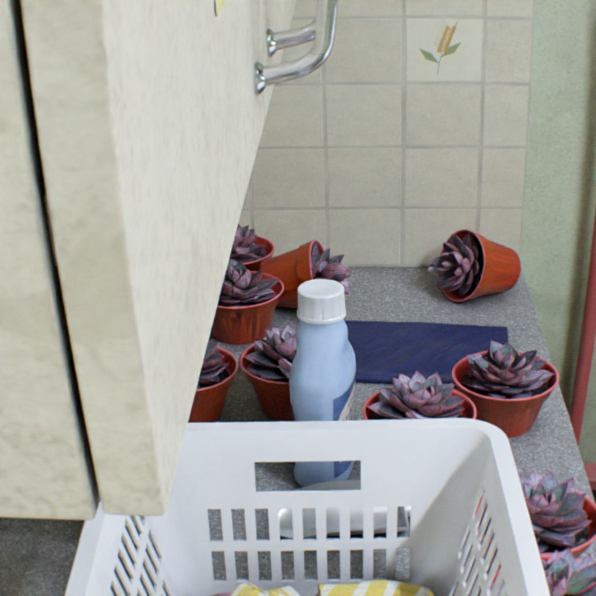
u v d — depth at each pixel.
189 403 0.356
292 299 1.519
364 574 0.988
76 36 0.233
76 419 0.291
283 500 0.959
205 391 1.240
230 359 1.308
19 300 0.269
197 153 0.377
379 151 1.597
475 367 1.243
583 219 1.642
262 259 1.562
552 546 0.988
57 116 0.244
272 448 0.940
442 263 1.543
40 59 0.237
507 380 1.206
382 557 1.064
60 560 1.068
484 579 0.848
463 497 0.947
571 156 1.587
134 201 0.269
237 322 1.448
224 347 1.474
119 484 0.302
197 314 0.376
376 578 0.992
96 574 0.774
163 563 0.956
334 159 1.607
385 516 1.119
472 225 1.655
